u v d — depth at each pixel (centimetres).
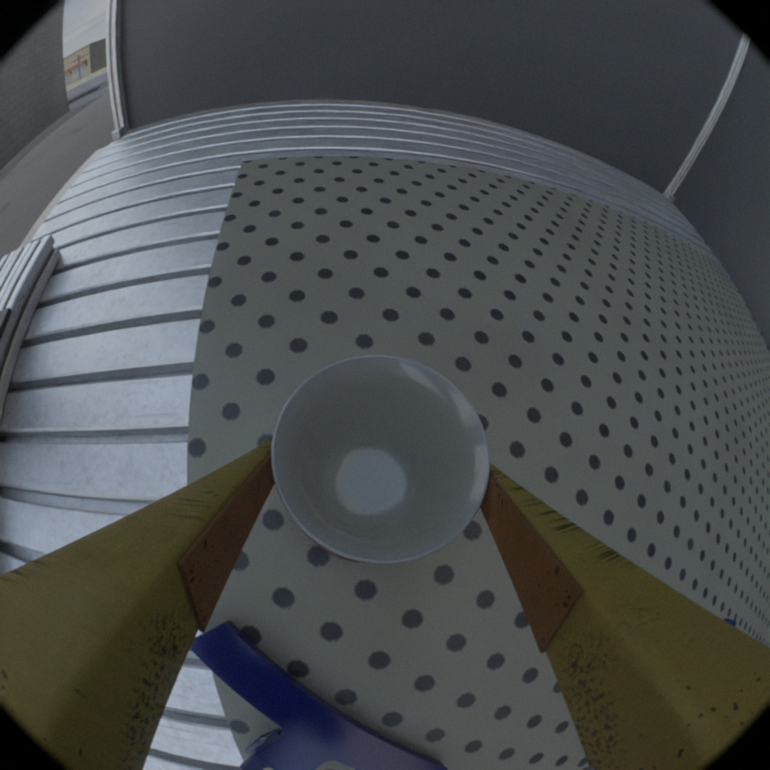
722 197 43.3
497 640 13.2
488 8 26.9
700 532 17.2
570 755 8.5
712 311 34.3
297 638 12.2
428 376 12.4
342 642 12.4
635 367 23.6
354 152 32.2
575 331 23.9
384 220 26.1
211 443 15.9
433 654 12.6
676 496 18.5
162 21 18.7
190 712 9.3
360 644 12.5
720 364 28.1
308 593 13.4
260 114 37.4
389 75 40.1
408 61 37.7
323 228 24.6
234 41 28.2
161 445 15.3
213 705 9.3
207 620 5.2
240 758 7.7
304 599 13.2
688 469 19.8
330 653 12.1
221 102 38.1
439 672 12.1
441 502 11.9
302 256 22.8
